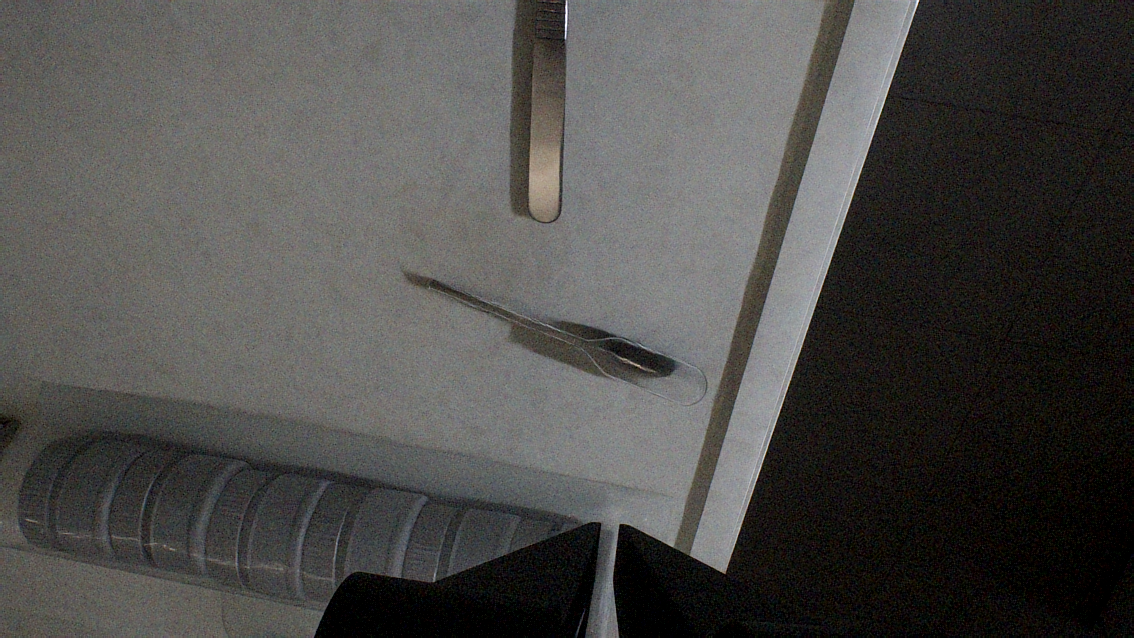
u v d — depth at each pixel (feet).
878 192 3.949
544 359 1.057
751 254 0.936
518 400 1.099
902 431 4.652
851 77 0.809
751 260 0.940
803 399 4.639
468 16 0.844
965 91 3.649
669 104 0.860
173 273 1.075
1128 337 4.146
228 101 0.934
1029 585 5.112
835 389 4.572
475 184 0.942
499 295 1.016
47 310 1.142
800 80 0.828
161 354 1.153
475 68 0.871
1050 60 3.532
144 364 1.168
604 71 0.852
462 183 0.944
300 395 1.154
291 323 1.089
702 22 0.813
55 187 1.032
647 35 0.827
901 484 4.850
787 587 5.441
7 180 1.037
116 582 1.454
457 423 1.137
